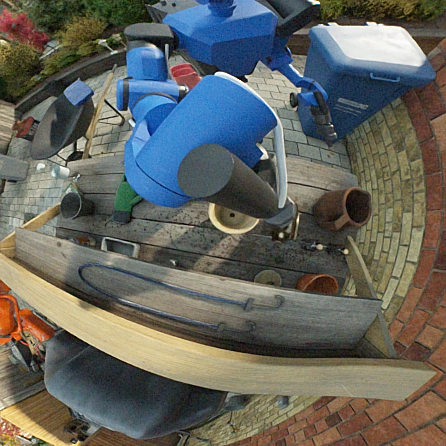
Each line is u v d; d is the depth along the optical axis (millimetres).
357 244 596
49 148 1510
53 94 2211
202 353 170
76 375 709
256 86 920
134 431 339
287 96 777
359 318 102
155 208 592
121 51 1312
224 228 411
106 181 693
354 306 119
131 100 225
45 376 708
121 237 661
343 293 631
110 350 240
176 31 138
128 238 646
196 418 386
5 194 3208
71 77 2002
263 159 112
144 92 211
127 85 202
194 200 526
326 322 152
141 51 182
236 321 250
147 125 163
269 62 210
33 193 2568
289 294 207
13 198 2968
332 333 135
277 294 218
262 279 379
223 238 486
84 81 2100
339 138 540
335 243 297
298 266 367
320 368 73
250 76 906
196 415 407
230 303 259
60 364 814
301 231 364
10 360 3044
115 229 674
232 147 87
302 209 360
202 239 517
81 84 1061
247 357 148
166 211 573
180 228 551
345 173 250
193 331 291
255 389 118
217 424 822
